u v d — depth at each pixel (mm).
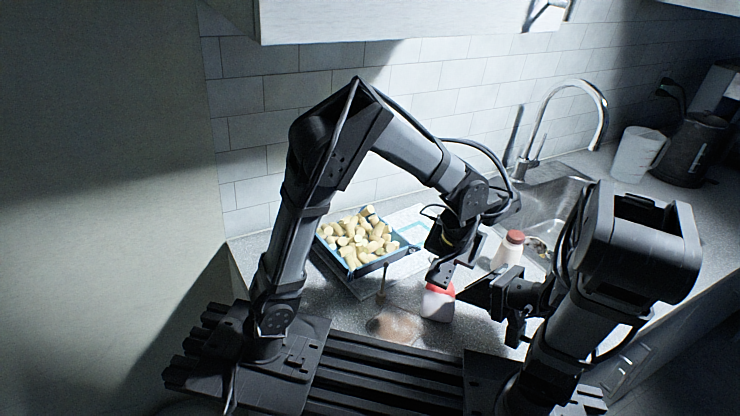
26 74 628
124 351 1006
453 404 650
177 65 726
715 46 1688
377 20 504
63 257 807
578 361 511
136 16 658
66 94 667
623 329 862
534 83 1238
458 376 692
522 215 1369
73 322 894
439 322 833
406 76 986
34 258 780
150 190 822
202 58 740
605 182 444
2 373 874
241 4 474
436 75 1031
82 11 621
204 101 782
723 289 1413
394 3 503
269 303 594
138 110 733
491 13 587
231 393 613
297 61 830
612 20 1263
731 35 1706
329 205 538
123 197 803
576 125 1480
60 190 739
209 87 771
